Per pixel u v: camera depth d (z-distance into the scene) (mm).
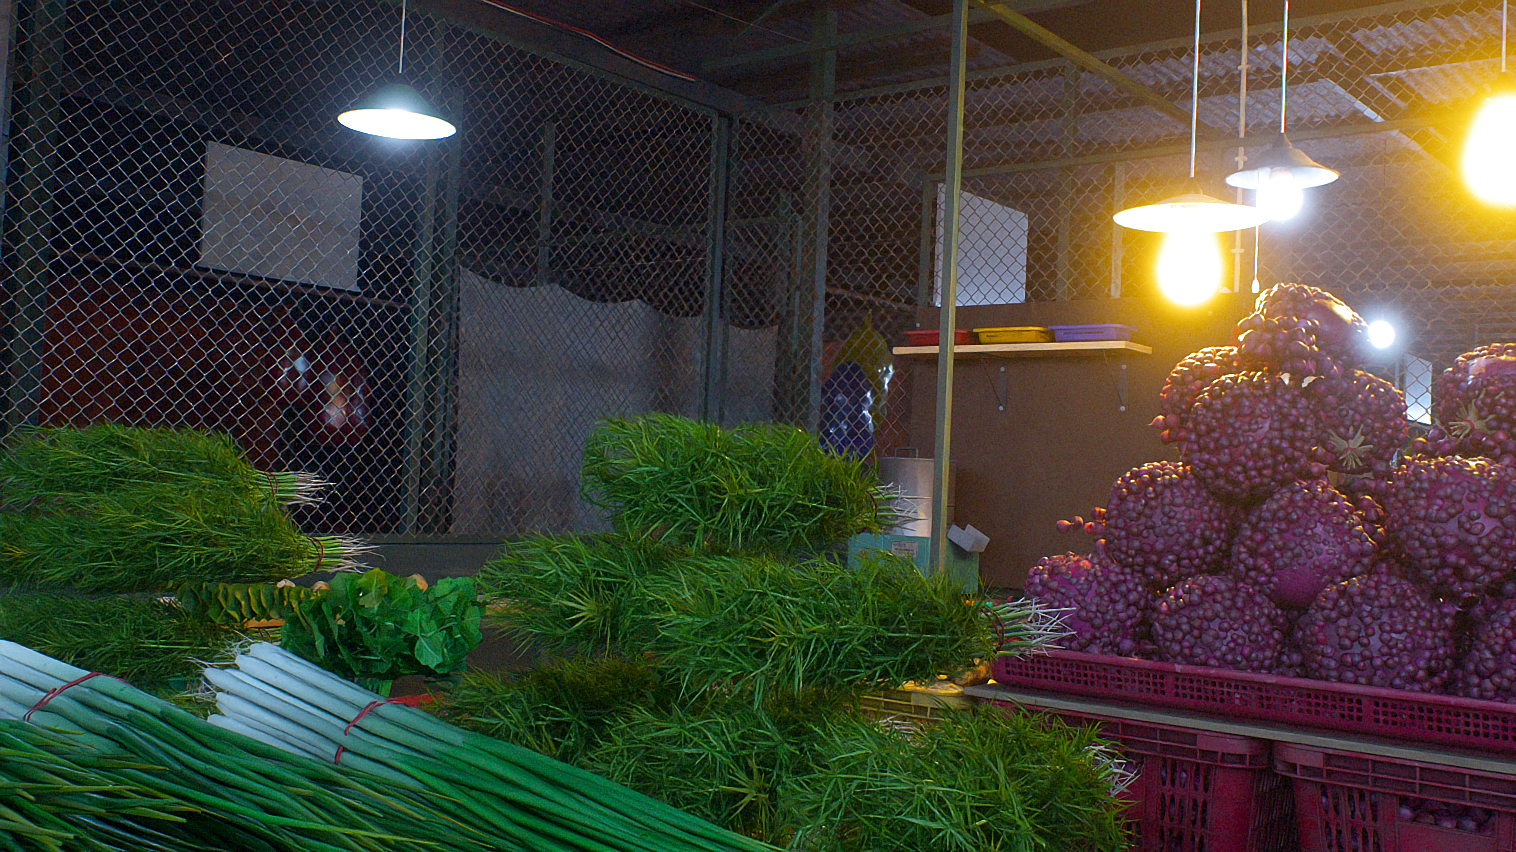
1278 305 2300
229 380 10013
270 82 8576
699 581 831
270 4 7058
